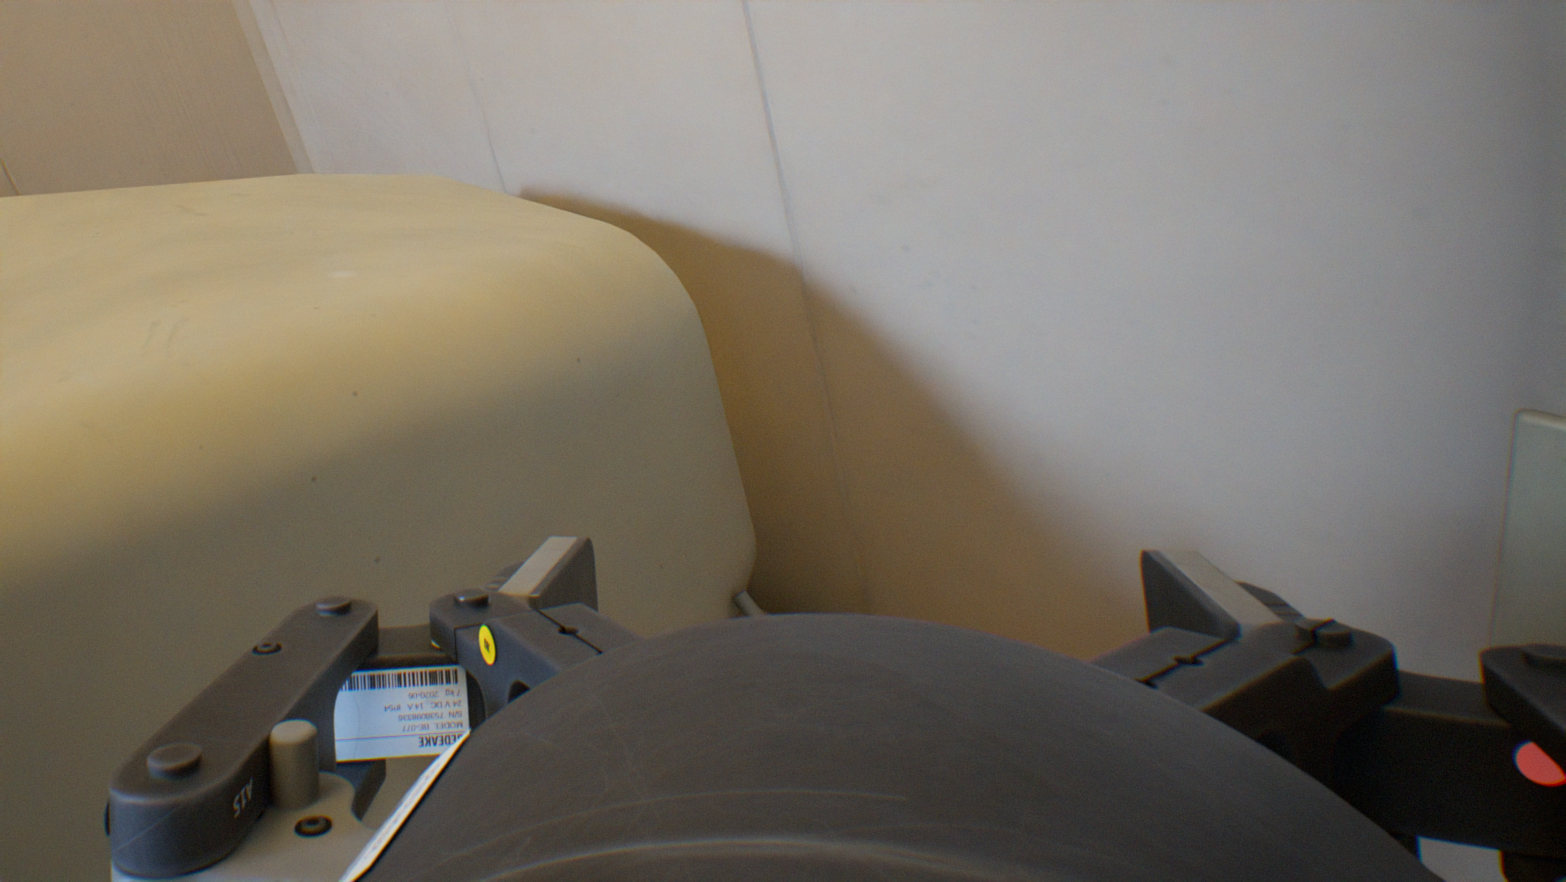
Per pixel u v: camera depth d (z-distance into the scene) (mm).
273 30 718
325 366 272
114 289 318
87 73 667
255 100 735
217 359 263
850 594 500
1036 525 390
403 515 276
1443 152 242
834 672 57
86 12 661
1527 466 252
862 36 352
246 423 249
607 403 334
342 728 140
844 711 52
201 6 703
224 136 726
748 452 512
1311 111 259
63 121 662
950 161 348
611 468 338
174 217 410
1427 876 52
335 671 129
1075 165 314
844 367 432
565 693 66
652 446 353
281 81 738
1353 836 50
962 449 402
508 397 303
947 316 378
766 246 436
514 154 553
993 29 315
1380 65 244
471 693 142
